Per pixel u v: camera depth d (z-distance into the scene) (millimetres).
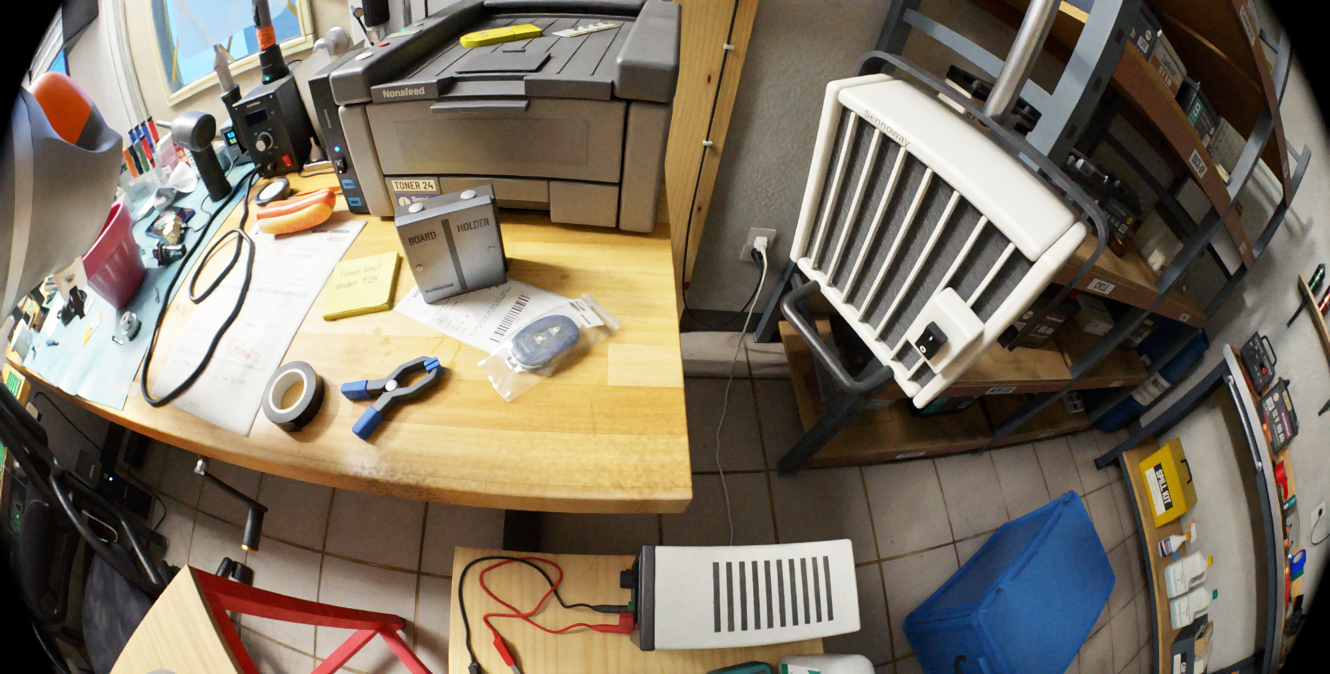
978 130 149
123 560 269
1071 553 736
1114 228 597
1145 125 609
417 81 290
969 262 152
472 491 273
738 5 610
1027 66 107
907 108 155
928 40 640
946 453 1256
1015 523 1036
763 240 1091
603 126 339
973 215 139
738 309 1348
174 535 652
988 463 1247
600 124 338
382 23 371
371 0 336
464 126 332
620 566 447
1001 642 610
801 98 786
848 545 344
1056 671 539
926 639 829
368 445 275
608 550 983
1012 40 588
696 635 288
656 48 312
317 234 396
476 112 311
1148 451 1144
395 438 283
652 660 386
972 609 688
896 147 159
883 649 872
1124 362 971
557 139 348
